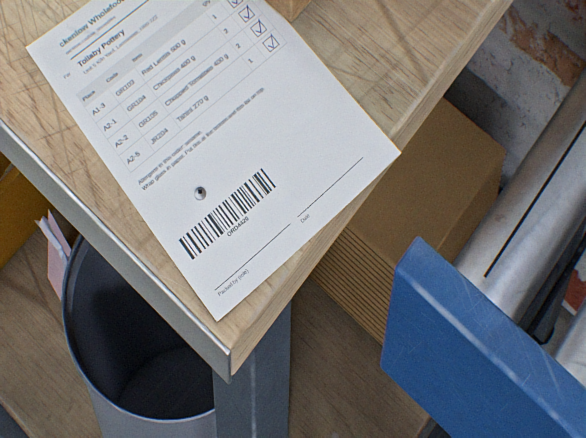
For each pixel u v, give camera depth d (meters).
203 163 0.716
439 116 1.453
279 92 0.740
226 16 0.770
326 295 1.518
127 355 1.433
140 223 0.698
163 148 0.722
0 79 0.750
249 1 0.775
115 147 0.723
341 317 1.503
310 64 0.750
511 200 0.709
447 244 1.392
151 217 0.699
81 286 1.264
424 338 0.680
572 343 0.669
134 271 0.697
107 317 1.354
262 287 0.676
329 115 0.731
